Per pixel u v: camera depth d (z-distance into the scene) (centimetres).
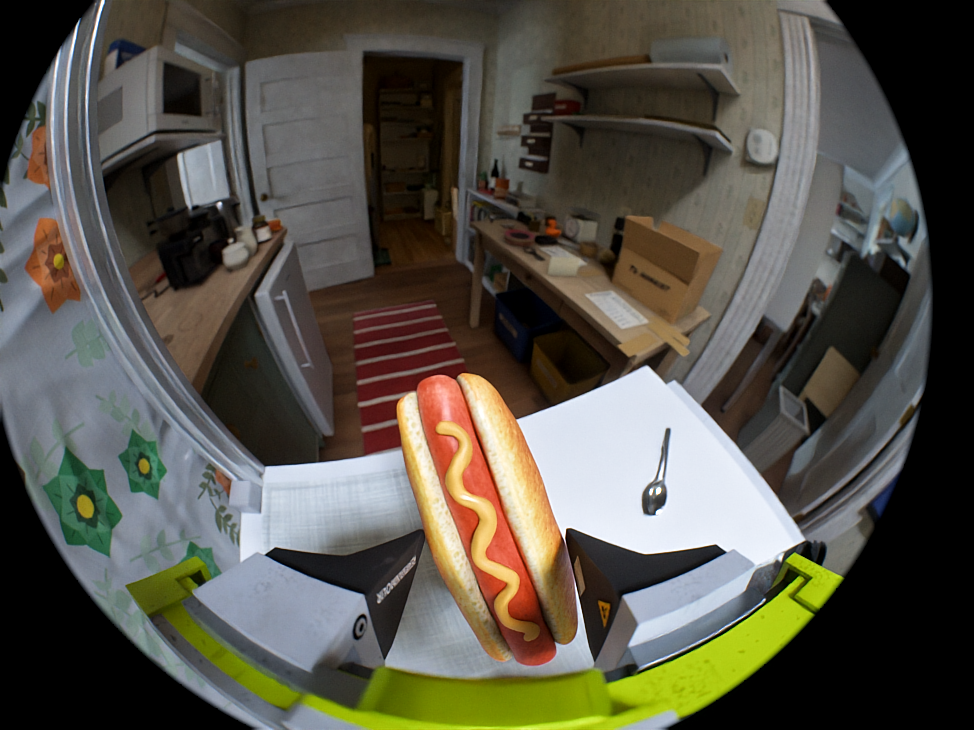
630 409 31.2
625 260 87.4
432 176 414.7
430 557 17.1
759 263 57.0
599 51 93.9
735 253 67.2
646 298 81.4
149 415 10.1
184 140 44.1
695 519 16.3
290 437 72.5
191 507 10.5
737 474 18.8
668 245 67.4
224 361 45.9
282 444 64.7
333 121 165.3
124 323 7.9
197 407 14.2
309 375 95.7
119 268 7.6
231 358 49.3
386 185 395.8
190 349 35.8
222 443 16.6
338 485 22.2
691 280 63.2
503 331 173.9
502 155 215.6
